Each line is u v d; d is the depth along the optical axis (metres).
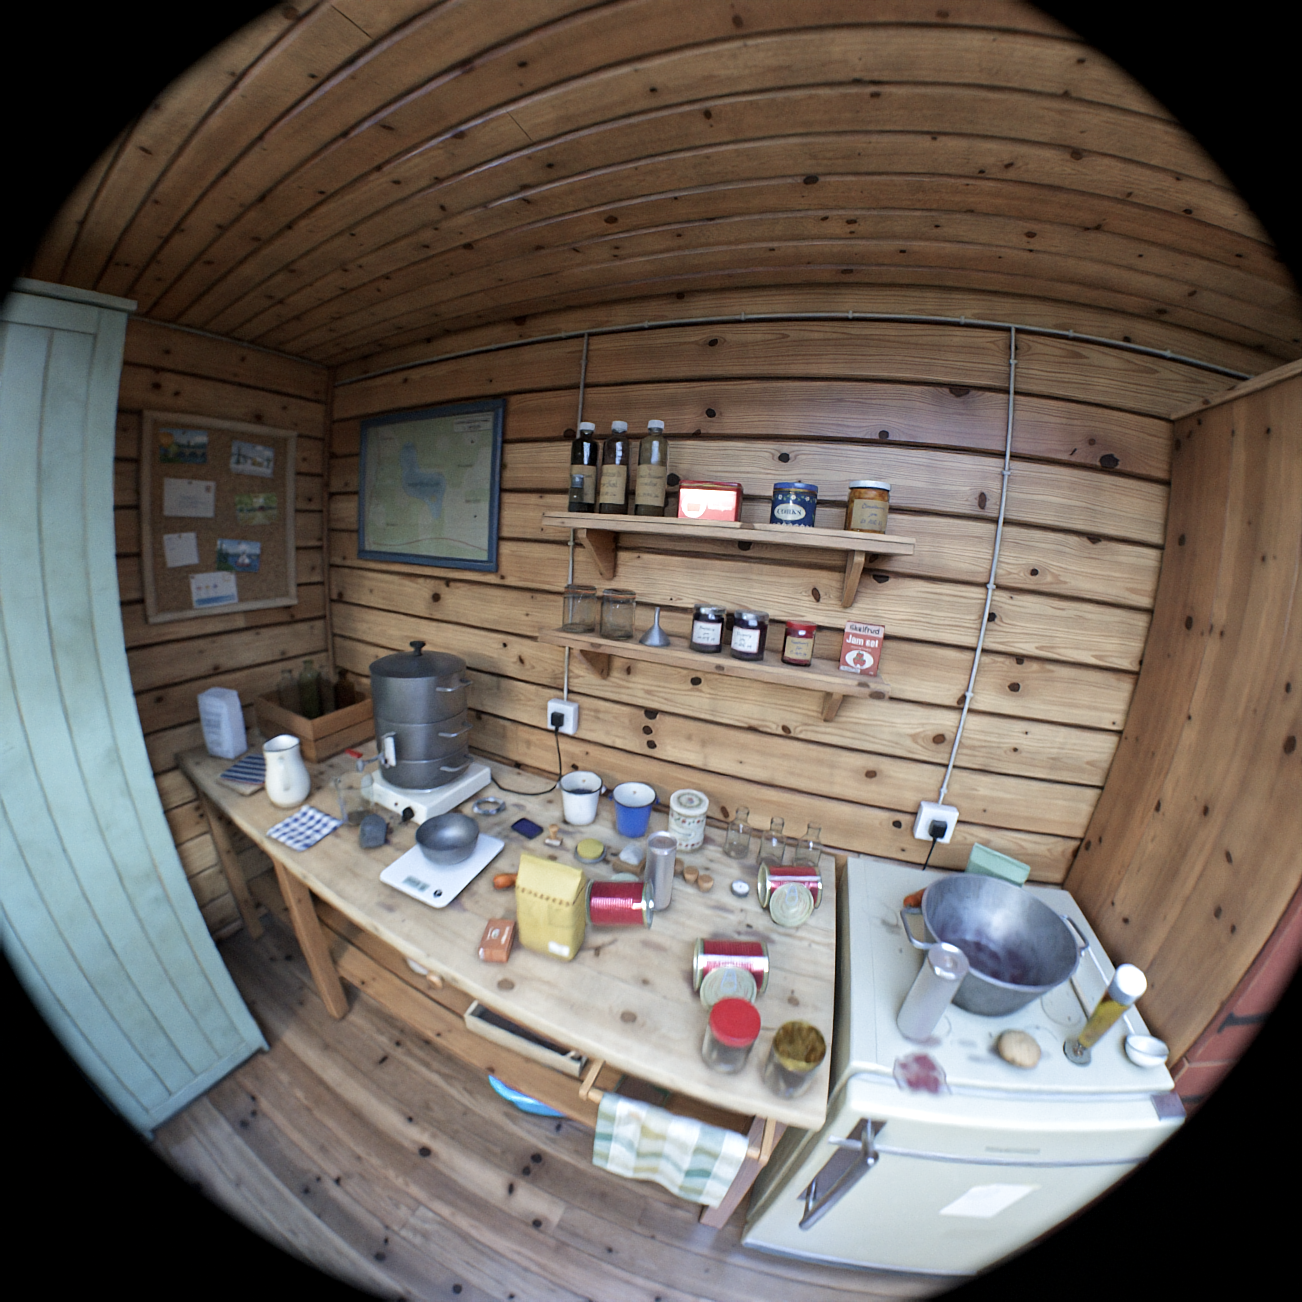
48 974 0.394
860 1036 0.519
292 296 0.885
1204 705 0.523
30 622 0.448
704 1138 0.450
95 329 0.450
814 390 0.898
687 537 1.051
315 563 1.519
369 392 1.362
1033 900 0.630
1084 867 0.763
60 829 0.485
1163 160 0.272
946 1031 0.507
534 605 1.235
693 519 0.846
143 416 0.861
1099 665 0.769
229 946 1.160
